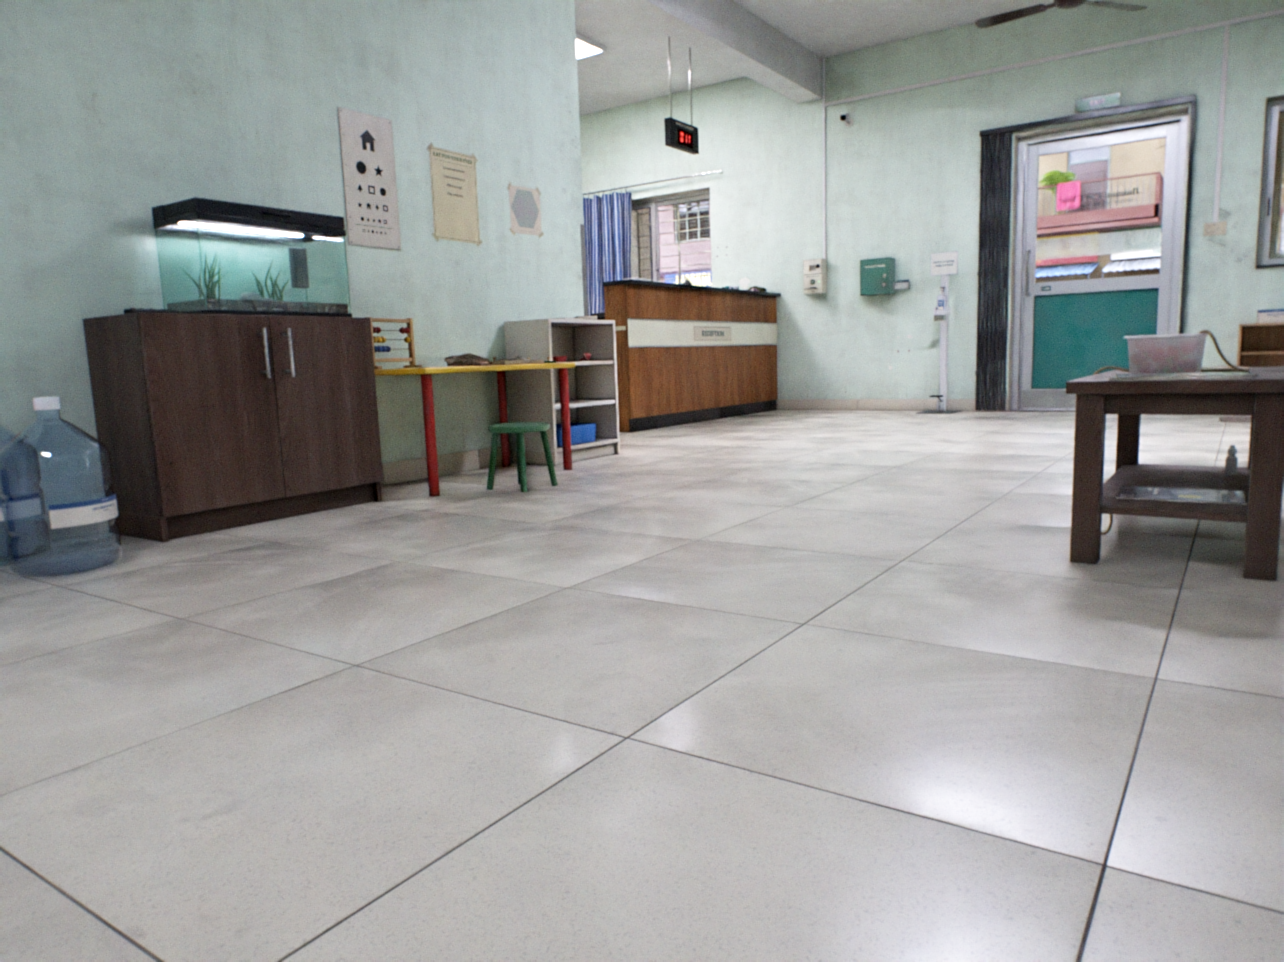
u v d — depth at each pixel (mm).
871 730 1225
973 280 7121
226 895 890
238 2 3268
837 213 7683
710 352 7159
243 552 2582
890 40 7187
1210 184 6142
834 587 1974
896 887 865
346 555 2491
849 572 2103
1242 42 5932
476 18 4252
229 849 976
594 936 807
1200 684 1348
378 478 3430
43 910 876
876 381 7695
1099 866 889
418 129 3997
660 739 1219
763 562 2235
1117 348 6775
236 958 794
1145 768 1089
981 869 890
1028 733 1198
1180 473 2558
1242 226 6072
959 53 6943
